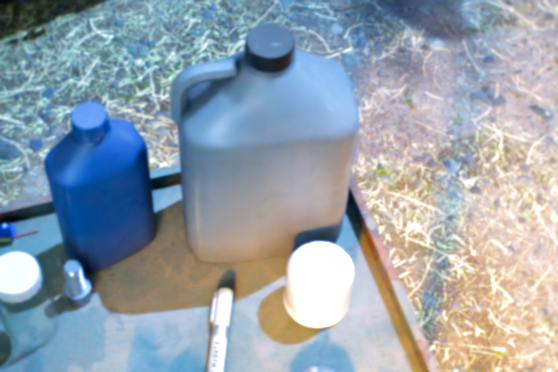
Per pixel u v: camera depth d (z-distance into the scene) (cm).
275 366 106.8
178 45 243.8
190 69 94.2
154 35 245.8
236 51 243.5
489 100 237.5
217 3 253.5
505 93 239.2
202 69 94.0
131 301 110.9
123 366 106.0
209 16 250.0
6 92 233.0
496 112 235.3
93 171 98.6
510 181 223.2
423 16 253.8
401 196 219.4
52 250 114.4
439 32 250.6
